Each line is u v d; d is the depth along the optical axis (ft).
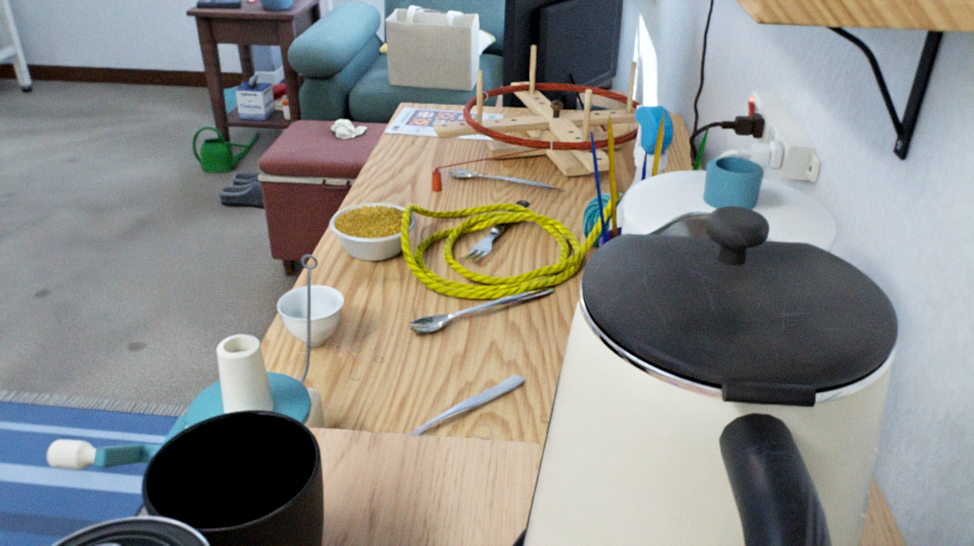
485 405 2.552
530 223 3.703
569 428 1.036
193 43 13.195
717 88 4.678
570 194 3.997
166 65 13.425
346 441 1.777
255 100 10.555
